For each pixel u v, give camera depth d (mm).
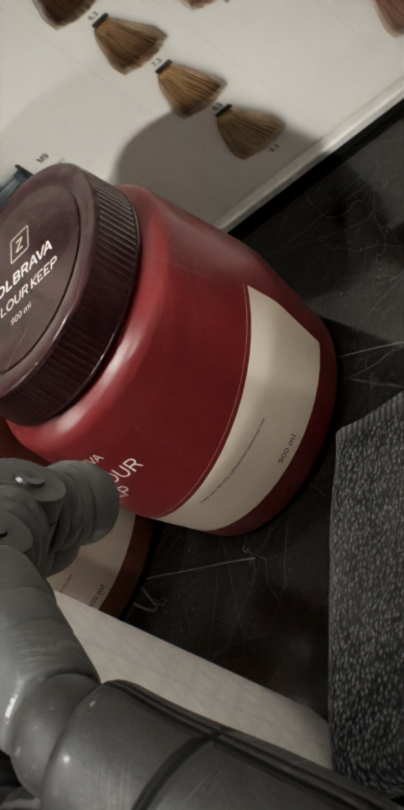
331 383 654
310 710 601
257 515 654
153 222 611
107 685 176
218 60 678
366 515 583
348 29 666
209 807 166
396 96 685
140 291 598
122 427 604
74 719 173
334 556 589
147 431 607
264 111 700
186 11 657
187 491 629
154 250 603
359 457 598
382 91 692
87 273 584
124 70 678
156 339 595
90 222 592
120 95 692
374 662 555
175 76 680
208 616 671
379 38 669
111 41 663
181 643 678
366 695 553
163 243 605
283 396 630
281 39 669
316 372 646
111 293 590
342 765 552
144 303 596
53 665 181
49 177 628
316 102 697
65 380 593
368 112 694
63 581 686
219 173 729
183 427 611
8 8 655
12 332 608
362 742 548
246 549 668
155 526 720
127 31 662
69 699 176
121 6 655
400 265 656
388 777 539
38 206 626
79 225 598
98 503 226
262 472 637
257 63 679
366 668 557
